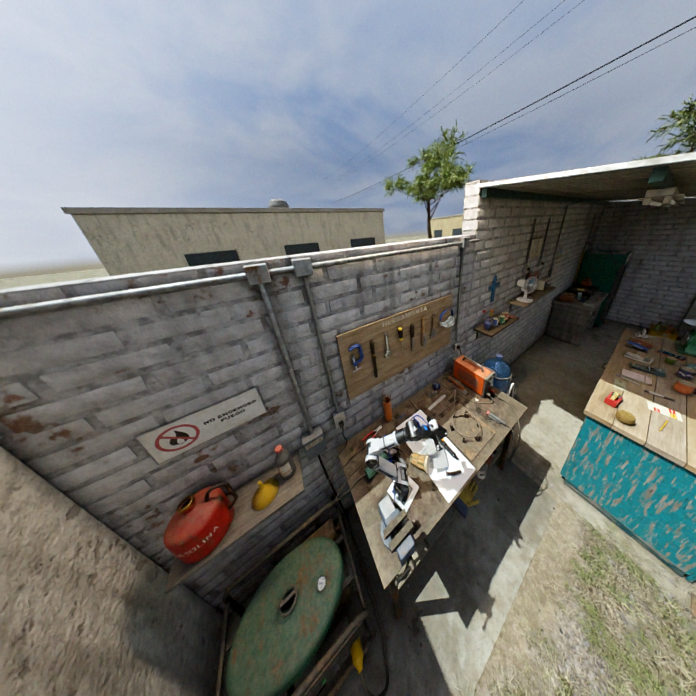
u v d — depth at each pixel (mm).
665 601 1100
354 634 883
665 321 3478
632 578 1177
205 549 754
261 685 747
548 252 2657
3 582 477
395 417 1450
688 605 1084
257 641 826
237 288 751
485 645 1022
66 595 569
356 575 1013
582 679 930
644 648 986
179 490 823
